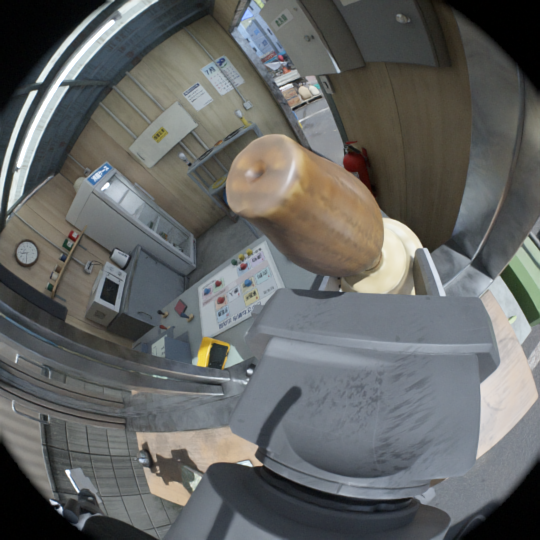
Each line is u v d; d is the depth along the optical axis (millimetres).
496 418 123
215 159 1981
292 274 760
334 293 78
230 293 864
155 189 1998
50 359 106
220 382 368
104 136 1220
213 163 2038
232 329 776
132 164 1640
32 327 93
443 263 272
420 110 394
